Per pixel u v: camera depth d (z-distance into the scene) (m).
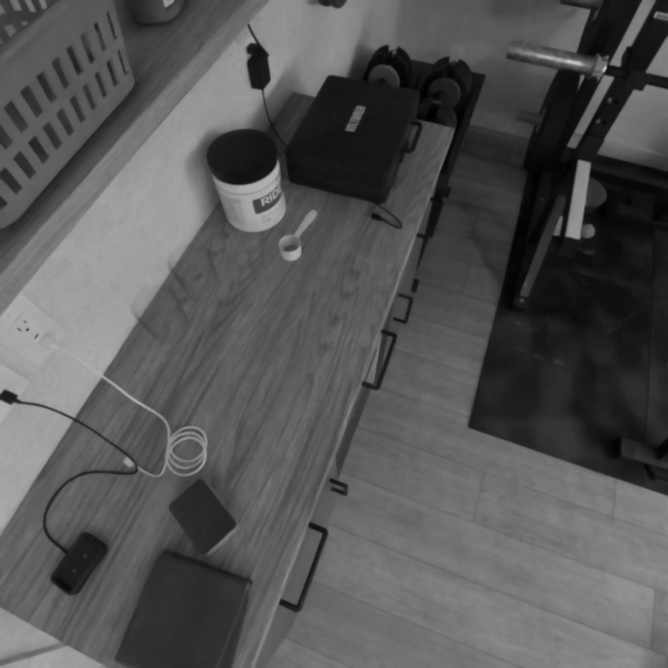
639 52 1.190
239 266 0.899
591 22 1.638
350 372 0.785
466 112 1.470
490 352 1.773
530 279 1.795
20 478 0.674
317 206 0.972
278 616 0.799
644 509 1.489
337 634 1.339
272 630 0.776
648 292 1.895
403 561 1.432
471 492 1.530
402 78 1.505
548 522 1.478
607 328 1.815
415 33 2.147
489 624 1.343
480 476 1.555
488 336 1.817
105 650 0.593
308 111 0.984
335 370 0.787
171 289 0.876
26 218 0.361
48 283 0.616
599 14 1.521
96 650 0.593
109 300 0.749
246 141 0.842
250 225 0.918
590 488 1.526
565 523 1.475
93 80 0.380
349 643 1.327
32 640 0.818
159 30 0.494
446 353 1.784
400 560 1.434
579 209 1.408
